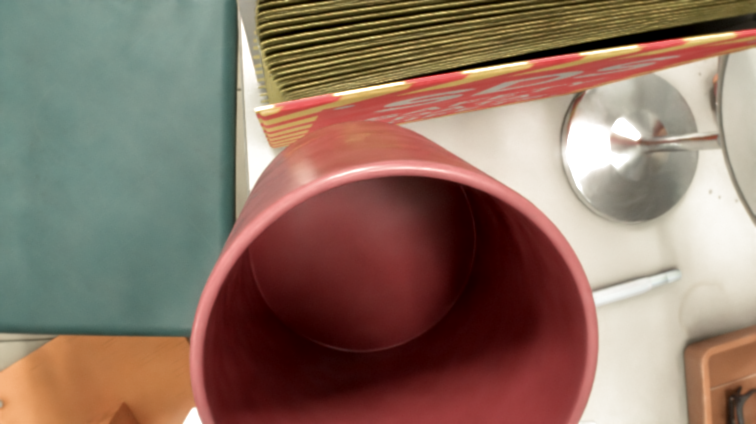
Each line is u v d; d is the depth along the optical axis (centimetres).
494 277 19.7
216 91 76.4
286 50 22.4
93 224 75.5
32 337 122.4
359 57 22.7
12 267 74.5
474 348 19.2
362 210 21.4
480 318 20.0
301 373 19.5
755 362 59.4
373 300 22.1
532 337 16.1
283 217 21.2
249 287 20.4
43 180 74.4
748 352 59.2
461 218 21.8
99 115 74.8
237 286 18.2
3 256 74.3
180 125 76.1
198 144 76.6
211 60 76.1
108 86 74.7
